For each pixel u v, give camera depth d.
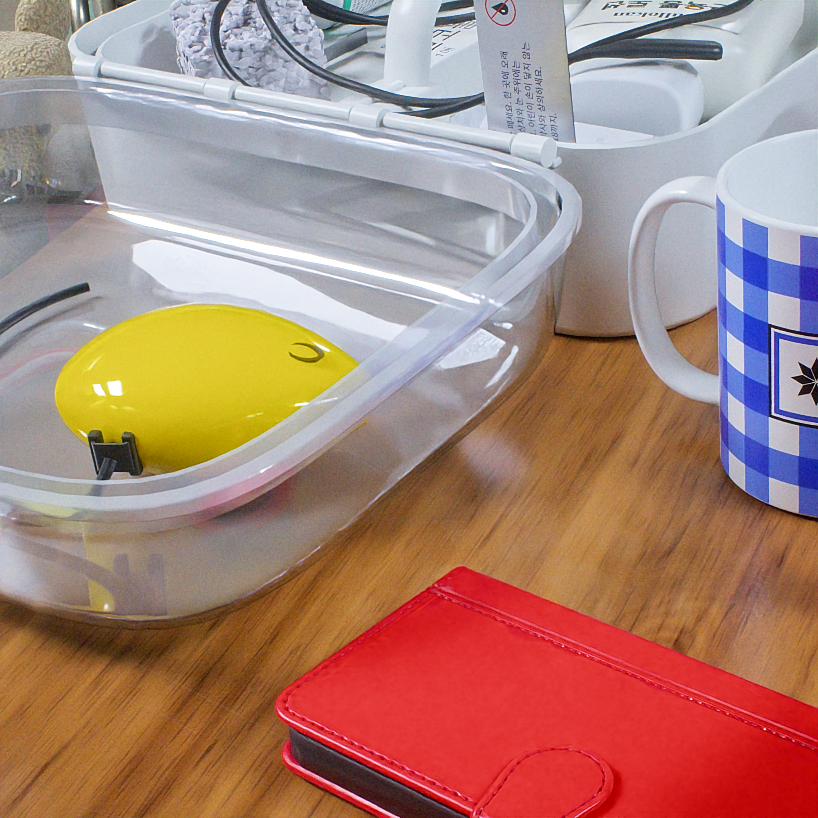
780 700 0.510
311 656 0.579
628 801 0.481
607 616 0.584
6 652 0.593
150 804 0.527
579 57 0.744
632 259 0.660
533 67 0.689
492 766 0.497
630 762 0.494
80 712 0.565
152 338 0.639
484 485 0.653
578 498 0.642
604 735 0.504
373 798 0.511
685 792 0.483
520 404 0.699
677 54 0.742
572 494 0.644
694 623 0.577
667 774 0.489
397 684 0.530
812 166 0.641
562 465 0.660
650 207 0.646
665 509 0.632
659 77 0.737
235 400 0.620
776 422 0.609
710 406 0.686
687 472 0.650
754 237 0.587
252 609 0.602
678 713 0.509
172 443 0.620
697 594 0.590
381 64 0.899
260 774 0.534
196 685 0.571
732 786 0.483
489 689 0.525
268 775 0.533
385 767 0.501
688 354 0.721
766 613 0.578
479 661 0.536
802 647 0.563
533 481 0.653
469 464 0.666
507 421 0.689
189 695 0.567
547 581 0.602
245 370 0.625
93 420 0.630
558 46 0.679
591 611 0.587
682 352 0.722
